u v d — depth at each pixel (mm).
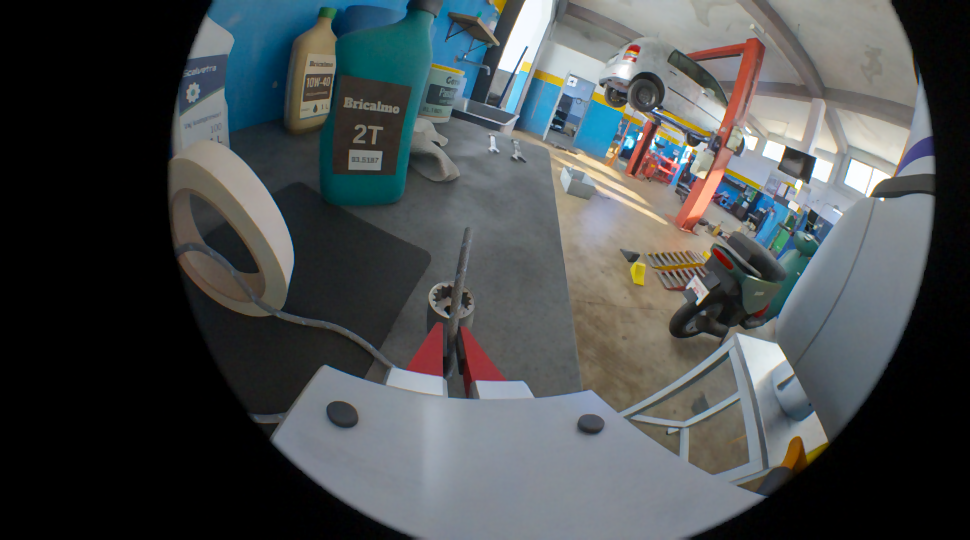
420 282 156
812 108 2679
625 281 1676
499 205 327
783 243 4360
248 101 138
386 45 145
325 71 248
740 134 2805
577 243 1990
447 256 197
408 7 152
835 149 3623
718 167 3128
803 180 2808
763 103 5430
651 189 5583
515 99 5702
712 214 5974
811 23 1373
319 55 216
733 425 474
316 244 122
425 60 182
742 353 317
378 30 136
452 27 896
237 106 113
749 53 2524
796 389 136
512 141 719
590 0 5125
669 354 1036
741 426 447
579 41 8243
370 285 126
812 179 4848
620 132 9680
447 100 613
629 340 1107
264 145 159
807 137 2834
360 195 188
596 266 1754
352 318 95
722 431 458
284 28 156
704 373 403
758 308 958
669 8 3876
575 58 6155
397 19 306
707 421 549
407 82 178
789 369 195
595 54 8457
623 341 1091
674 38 5233
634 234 2601
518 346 139
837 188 3140
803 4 1215
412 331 114
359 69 138
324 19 193
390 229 191
